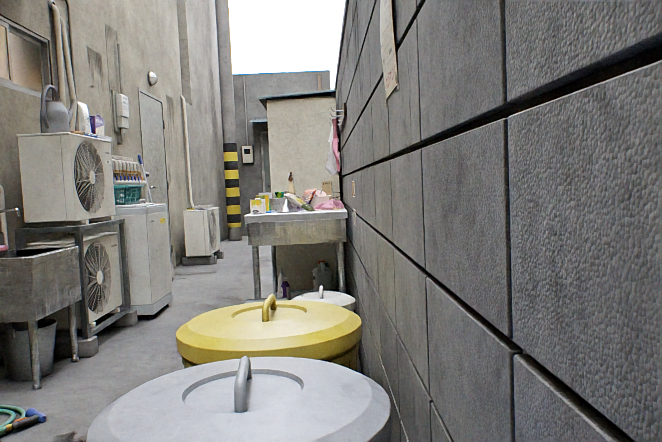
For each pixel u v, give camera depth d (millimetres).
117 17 5356
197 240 7065
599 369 324
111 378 2900
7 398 2677
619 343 300
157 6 6741
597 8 307
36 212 3311
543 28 381
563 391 390
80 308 3313
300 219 3051
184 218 7044
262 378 1001
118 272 3969
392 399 1445
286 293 3482
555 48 364
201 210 7037
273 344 1265
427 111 802
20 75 3665
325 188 3491
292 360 1099
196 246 7070
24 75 3715
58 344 3290
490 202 520
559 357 380
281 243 3061
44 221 3316
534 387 429
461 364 665
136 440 779
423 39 808
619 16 286
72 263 3148
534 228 414
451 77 649
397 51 1071
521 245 444
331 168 3887
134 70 5783
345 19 2761
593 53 314
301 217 3050
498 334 538
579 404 367
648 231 269
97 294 3564
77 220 3417
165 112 6878
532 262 422
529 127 415
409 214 1015
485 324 577
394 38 1104
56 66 4055
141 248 4140
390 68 1152
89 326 3352
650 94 262
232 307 1610
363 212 2184
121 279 4153
